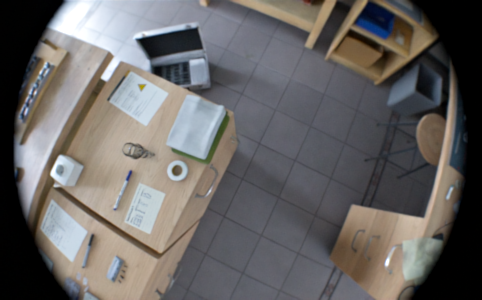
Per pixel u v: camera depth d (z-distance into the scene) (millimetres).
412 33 1216
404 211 1422
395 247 789
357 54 1435
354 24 1219
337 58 1584
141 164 694
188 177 686
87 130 716
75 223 658
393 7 950
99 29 1709
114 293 618
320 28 1400
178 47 1466
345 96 1577
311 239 1399
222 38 1669
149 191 678
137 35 1280
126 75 752
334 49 1475
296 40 1663
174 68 1573
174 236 732
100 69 719
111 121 721
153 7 1738
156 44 1395
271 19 1700
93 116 726
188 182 683
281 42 1660
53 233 650
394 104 1481
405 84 1375
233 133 969
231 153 1299
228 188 1463
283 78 1604
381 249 903
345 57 1527
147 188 680
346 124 1538
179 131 678
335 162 1490
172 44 1426
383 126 1534
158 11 1728
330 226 1413
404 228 827
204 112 694
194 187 681
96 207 669
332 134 1525
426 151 1017
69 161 649
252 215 1430
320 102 1571
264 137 1524
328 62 1628
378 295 763
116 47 1669
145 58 1644
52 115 676
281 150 1507
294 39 1665
